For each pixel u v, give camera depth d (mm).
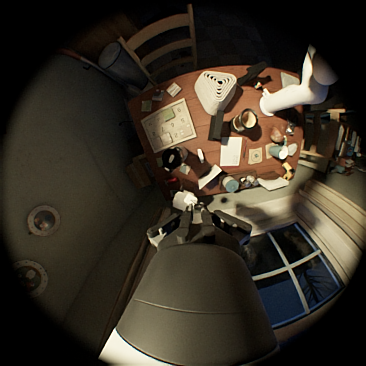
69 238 235
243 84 235
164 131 423
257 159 418
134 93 470
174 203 441
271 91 210
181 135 425
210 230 70
